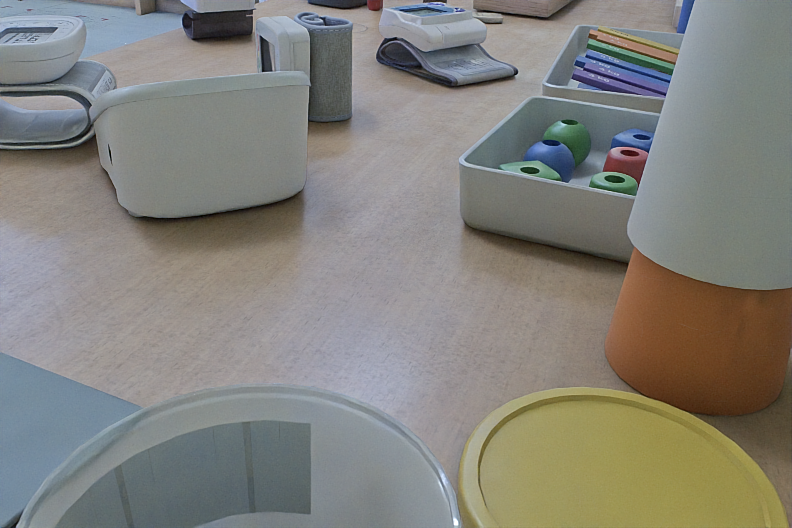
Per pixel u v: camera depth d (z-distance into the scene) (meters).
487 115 0.620
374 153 0.536
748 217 0.262
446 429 0.287
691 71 0.263
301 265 0.393
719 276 0.272
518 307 0.364
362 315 0.354
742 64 0.247
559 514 0.243
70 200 0.452
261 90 0.412
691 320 0.287
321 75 0.573
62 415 0.282
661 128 0.283
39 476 0.255
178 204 0.424
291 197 0.466
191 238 0.415
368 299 0.366
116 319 0.344
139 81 0.671
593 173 0.507
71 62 0.515
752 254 0.266
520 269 0.397
